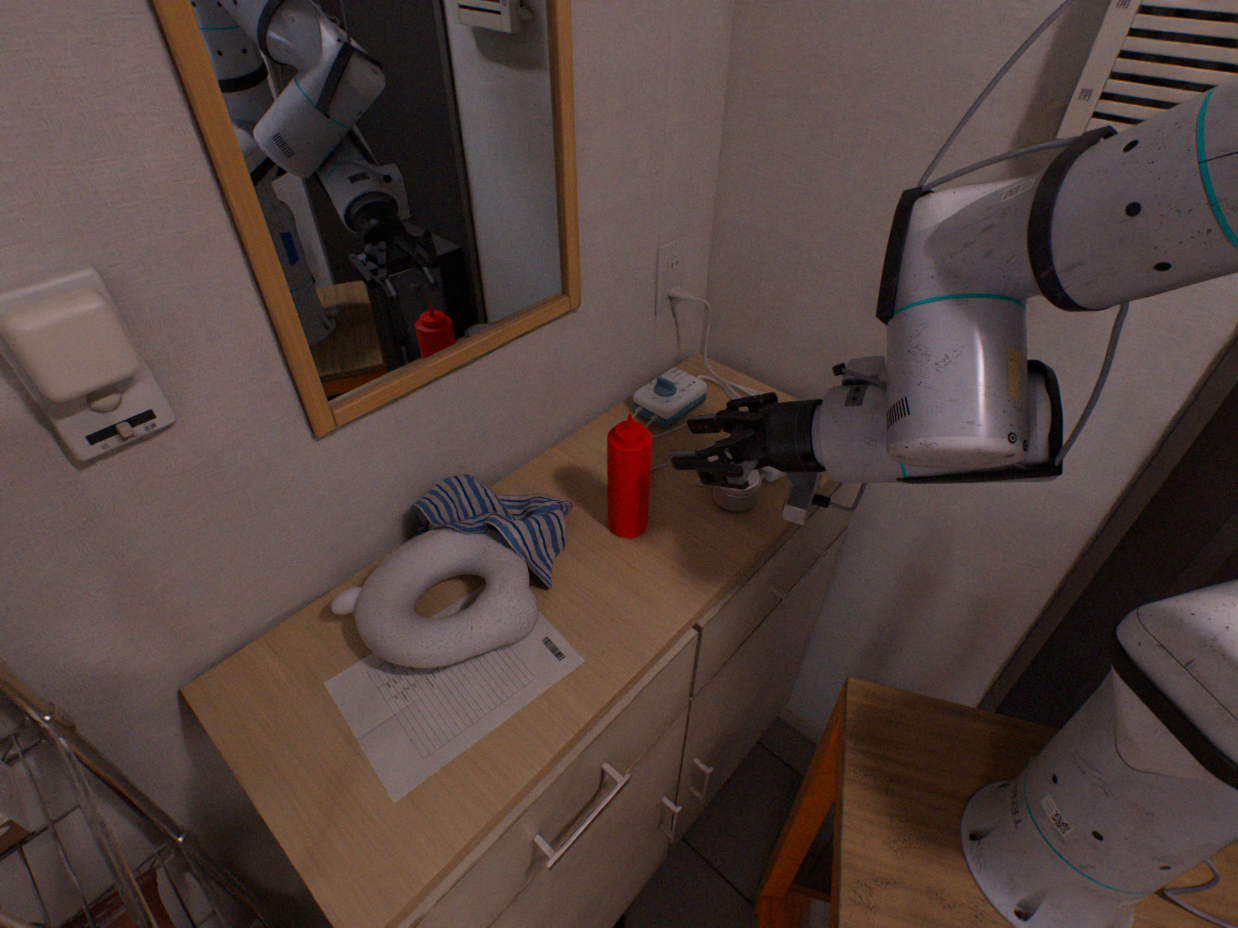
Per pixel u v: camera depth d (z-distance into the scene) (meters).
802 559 1.059
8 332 0.464
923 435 0.499
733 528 0.923
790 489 0.735
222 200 0.567
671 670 0.816
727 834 1.507
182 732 0.786
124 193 0.515
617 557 0.884
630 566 0.872
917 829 0.717
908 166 0.875
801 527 0.968
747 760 1.632
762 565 0.910
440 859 0.613
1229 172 0.347
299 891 1.110
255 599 0.778
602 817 0.877
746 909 1.398
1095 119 0.696
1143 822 0.510
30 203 0.477
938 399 0.495
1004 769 0.766
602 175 0.887
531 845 0.727
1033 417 0.539
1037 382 0.549
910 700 0.829
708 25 0.908
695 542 0.904
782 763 1.627
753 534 0.915
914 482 0.626
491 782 0.665
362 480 0.816
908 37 0.805
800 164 0.974
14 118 0.452
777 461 0.691
